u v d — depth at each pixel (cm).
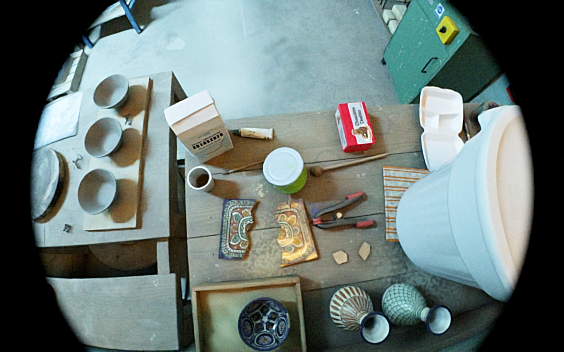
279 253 54.6
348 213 57.3
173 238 69.3
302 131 62.4
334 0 190.2
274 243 55.1
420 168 60.8
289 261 53.1
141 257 117.7
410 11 123.6
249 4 185.7
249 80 165.0
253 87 163.6
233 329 47.1
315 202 57.8
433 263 41.2
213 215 56.3
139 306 59.9
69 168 66.9
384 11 166.6
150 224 63.6
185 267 100.0
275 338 44.2
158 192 65.9
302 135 62.2
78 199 57.0
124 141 67.8
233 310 48.5
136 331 57.5
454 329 44.6
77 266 122.7
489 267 25.3
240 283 47.3
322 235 55.9
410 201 47.6
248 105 159.9
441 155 61.3
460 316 50.2
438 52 110.5
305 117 63.5
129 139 68.0
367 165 60.6
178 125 43.7
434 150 61.8
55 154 64.4
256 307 46.7
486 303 52.2
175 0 187.1
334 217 56.9
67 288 60.2
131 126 69.1
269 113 158.7
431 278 53.9
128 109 70.6
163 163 68.1
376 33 181.3
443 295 52.9
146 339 56.9
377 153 61.5
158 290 61.6
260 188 58.3
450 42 99.2
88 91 74.2
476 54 98.7
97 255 116.8
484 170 25.0
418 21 119.3
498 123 26.6
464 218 28.6
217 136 51.2
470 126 64.9
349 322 41.8
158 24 178.8
